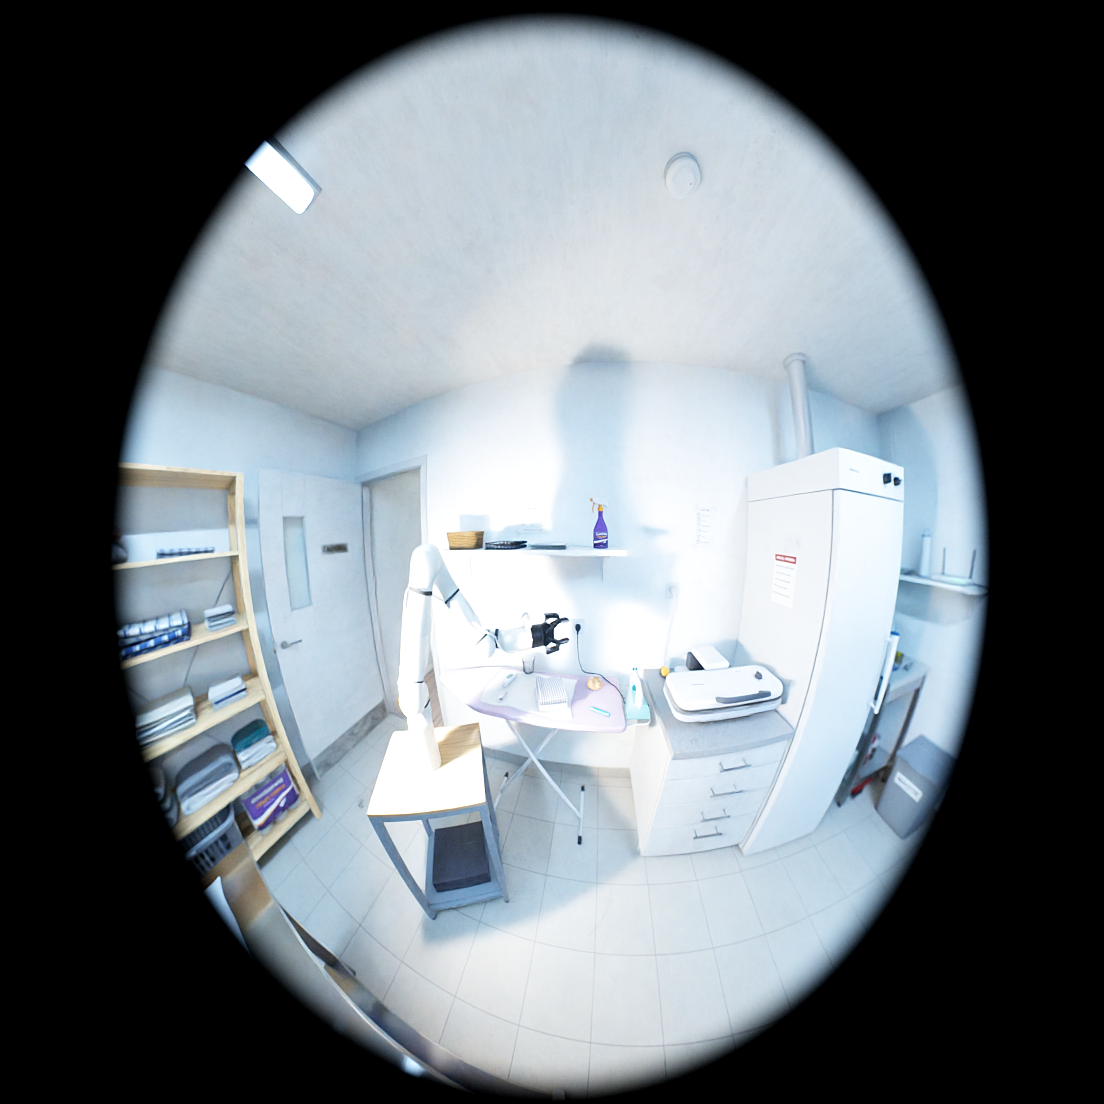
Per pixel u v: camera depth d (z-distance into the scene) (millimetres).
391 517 2125
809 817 527
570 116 178
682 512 1150
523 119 182
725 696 712
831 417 822
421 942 418
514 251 536
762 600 920
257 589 810
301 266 309
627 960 403
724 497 1086
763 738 606
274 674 869
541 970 398
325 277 393
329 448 1329
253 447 729
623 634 1281
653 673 1212
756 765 631
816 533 572
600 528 1096
